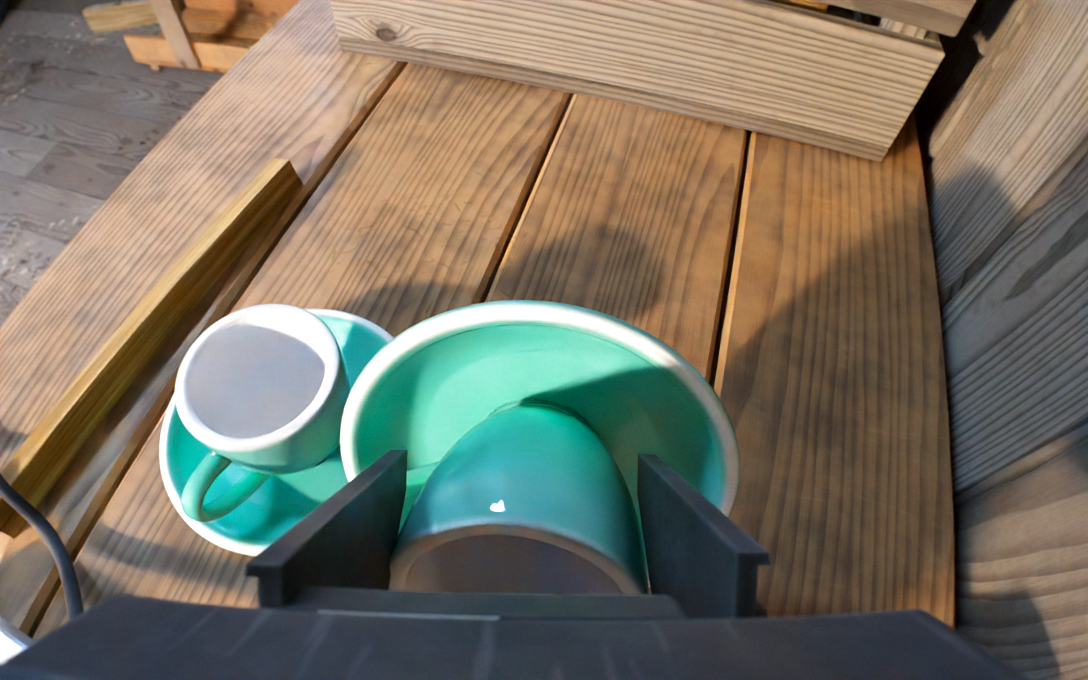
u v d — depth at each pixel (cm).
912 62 33.0
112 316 30.5
